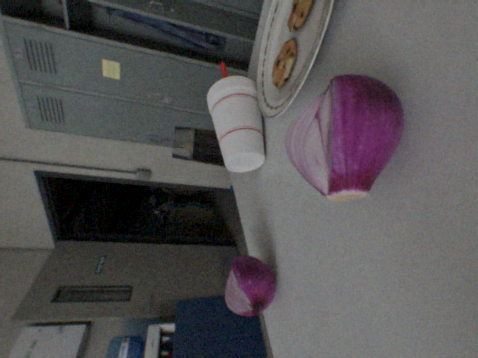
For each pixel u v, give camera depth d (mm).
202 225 4309
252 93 395
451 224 123
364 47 195
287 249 288
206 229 4455
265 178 380
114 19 1659
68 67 1403
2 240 2580
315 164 161
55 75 1415
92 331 2198
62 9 1587
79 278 2375
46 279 2295
